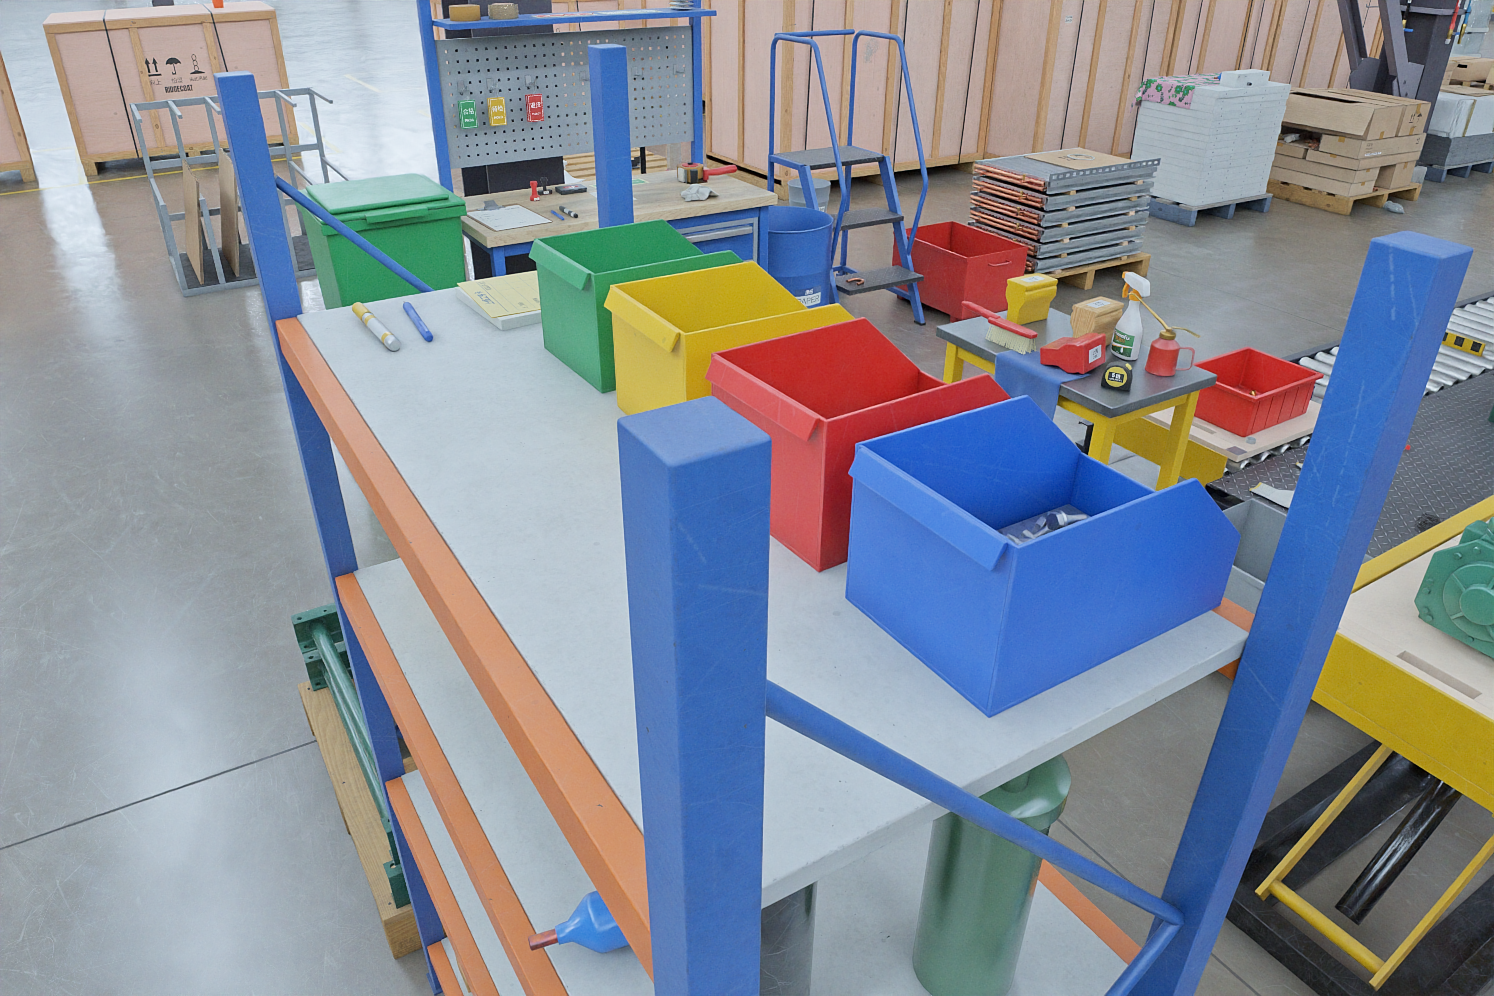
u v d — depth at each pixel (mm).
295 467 3733
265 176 1160
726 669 370
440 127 3781
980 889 782
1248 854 782
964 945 819
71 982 1911
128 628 2885
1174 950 833
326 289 3598
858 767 591
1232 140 6638
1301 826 2244
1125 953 915
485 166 4544
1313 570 637
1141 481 3679
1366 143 6890
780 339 838
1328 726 2563
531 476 891
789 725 429
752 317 1048
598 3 9614
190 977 1929
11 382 4414
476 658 686
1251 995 1912
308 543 3285
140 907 2066
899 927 938
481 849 1016
